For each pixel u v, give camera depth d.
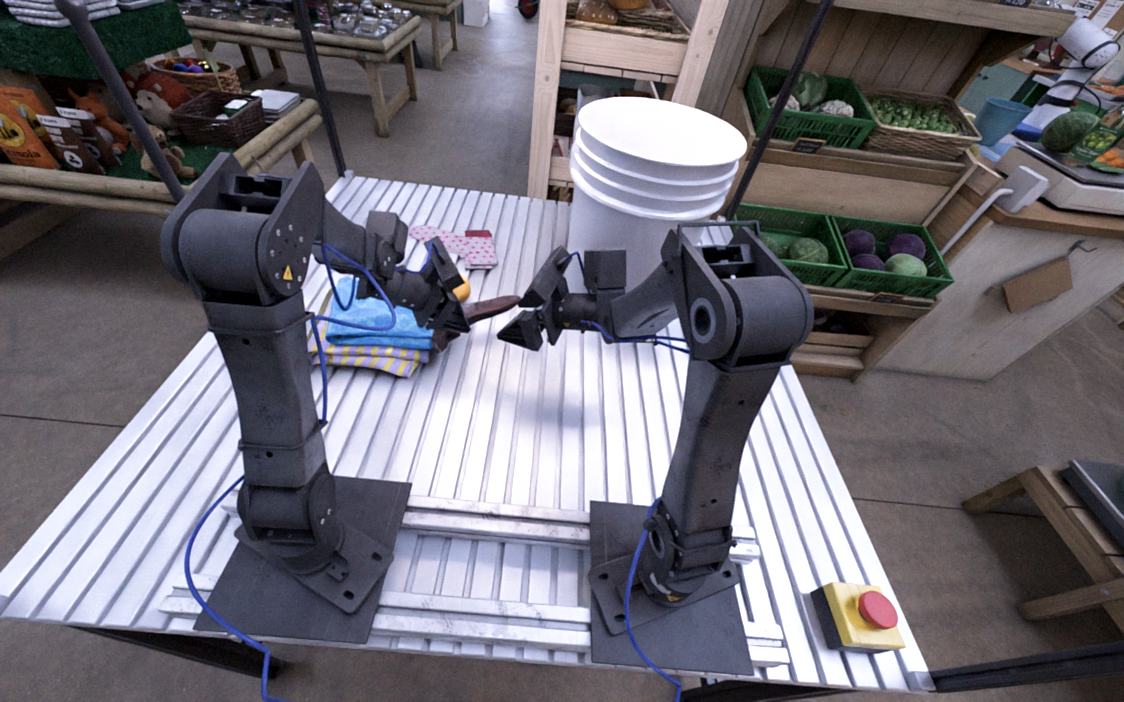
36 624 1.141
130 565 0.538
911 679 0.533
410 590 0.560
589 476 0.684
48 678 1.071
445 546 0.602
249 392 0.391
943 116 1.642
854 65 1.669
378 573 0.510
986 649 1.331
